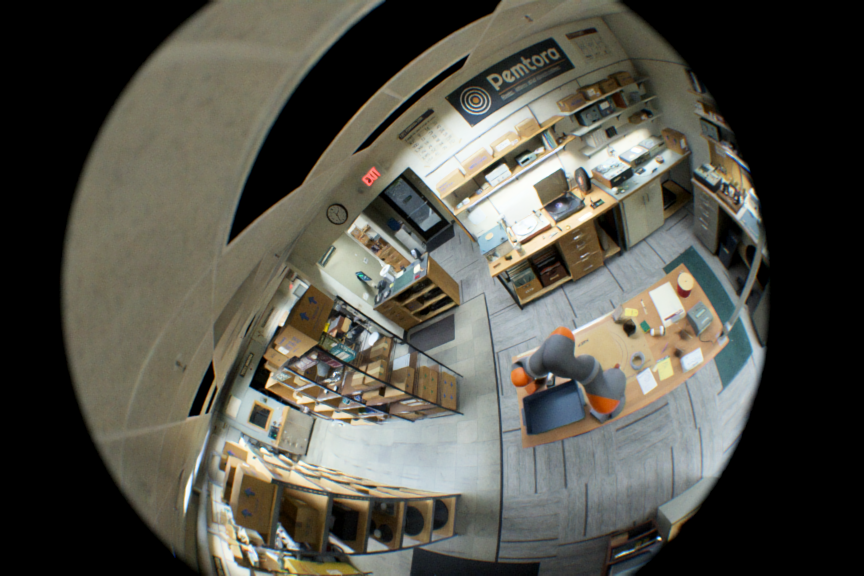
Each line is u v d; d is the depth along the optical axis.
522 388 1.446
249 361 4.798
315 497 1.046
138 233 0.114
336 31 0.150
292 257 3.233
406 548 1.007
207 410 2.011
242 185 0.359
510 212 2.547
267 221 0.803
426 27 0.280
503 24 0.436
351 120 0.676
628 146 1.464
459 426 2.461
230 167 0.276
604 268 2.138
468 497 1.705
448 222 6.187
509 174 2.000
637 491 0.554
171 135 0.086
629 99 0.982
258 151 0.323
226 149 0.223
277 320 8.266
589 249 2.024
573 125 1.583
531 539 0.916
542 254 2.556
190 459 1.147
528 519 1.122
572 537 0.669
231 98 0.138
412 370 2.337
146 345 0.215
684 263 1.142
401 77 0.620
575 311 2.217
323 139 0.627
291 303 9.161
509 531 1.126
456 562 1.072
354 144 1.182
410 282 3.656
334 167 1.275
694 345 0.521
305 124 0.411
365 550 0.826
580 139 1.675
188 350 0.550
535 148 1.917
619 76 0.738
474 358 2.992
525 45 1.035
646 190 1.317
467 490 1.779
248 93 0.159
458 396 2.779
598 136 1.441
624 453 0.932
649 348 0.831
